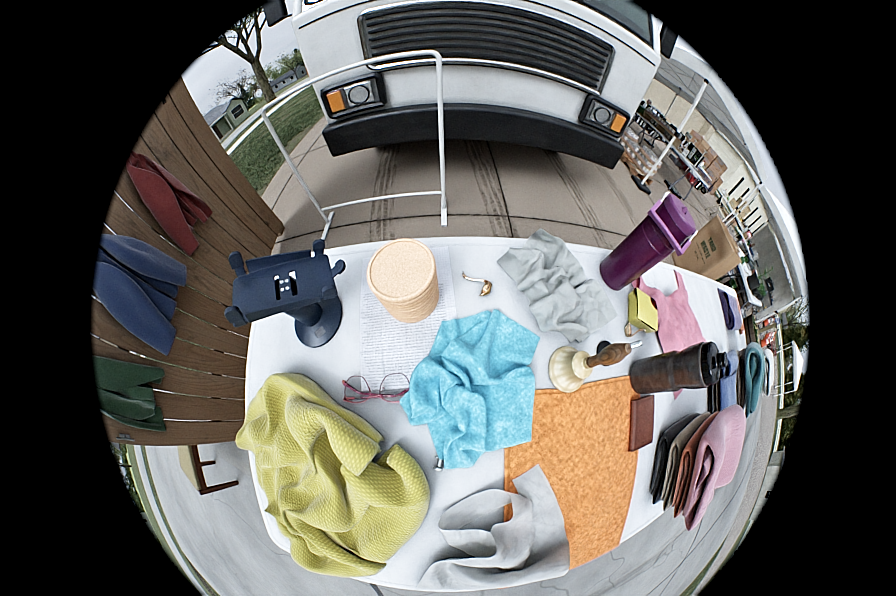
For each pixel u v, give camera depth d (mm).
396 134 927
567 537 239
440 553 245
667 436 259
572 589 546
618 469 274
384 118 805
